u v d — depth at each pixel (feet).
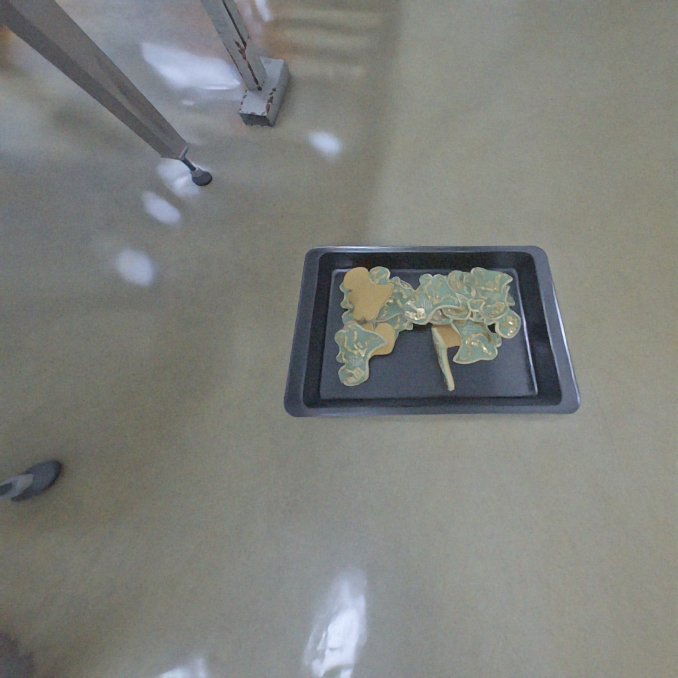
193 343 1.608
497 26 2.799
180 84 2.398
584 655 1.204
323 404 1.386
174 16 2.704
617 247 1.892
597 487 1.387
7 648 1.225
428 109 2.370
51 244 1.825
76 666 1.199
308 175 2.083
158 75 2.424
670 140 2.254
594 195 2.054
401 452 1.419
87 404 1.494
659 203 2.031
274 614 1.218
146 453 1.414
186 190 2.007
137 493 1.359
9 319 1.653
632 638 1.227
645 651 1.219
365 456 1.410
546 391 1.468
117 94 1.463
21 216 1.892
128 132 2.186
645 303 1.745
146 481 1.374
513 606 1.235
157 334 1.625
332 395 1.511
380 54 2.625
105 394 1.510
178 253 1.820
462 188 2.062
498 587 1.252
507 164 2.156
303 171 2.096
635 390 1.554
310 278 1.563
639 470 1.419
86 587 1.263
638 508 1.366
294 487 1.361
